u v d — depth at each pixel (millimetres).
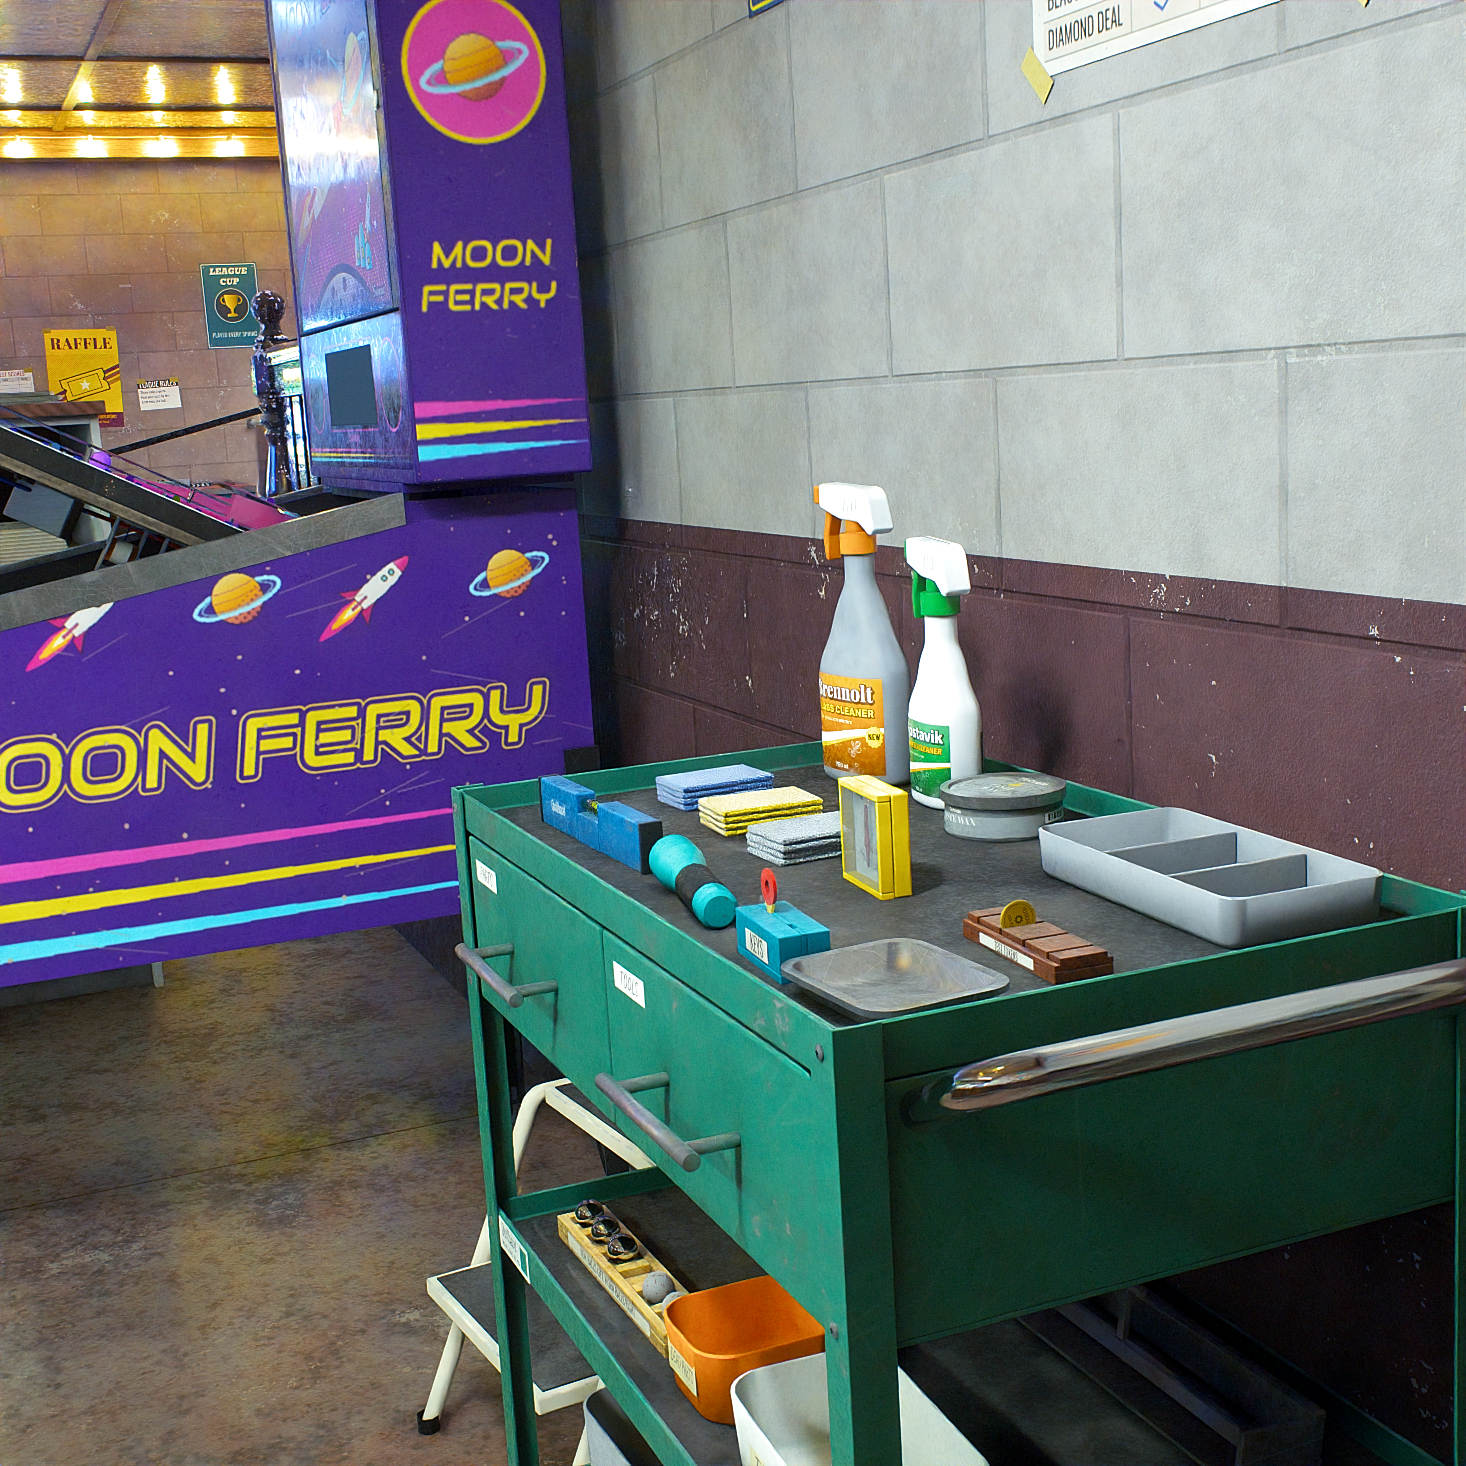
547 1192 1791
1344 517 1344
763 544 2284
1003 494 1763
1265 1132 1124
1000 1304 1068
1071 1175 1074
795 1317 1504
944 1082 973
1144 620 1581
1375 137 1272
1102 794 1538
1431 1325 1364
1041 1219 1070
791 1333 1507
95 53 7819
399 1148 3226
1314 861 1265
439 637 2584
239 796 2510
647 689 2727
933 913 1295
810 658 2200
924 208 1833
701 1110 1209
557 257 2486
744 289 2245
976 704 1596
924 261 1845
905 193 1864
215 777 2495
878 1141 1017
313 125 2774
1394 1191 1170
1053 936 1171
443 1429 2327
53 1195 3116
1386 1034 1149
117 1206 3056
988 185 1722
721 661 2454
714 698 2492
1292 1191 1138
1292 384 1377
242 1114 3429
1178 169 1468
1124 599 1604
